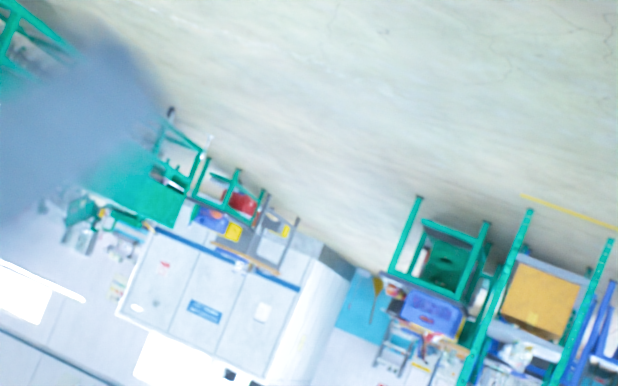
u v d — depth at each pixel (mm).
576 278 5162
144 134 74
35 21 5208
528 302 5298
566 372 7923
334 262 16069
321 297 16147
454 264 6903
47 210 65
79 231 19633
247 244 10826
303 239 14935
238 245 10907
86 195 68
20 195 64
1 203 62
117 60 74
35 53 5694
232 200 10629
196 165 8071
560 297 5251
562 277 5200
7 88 66
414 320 6365
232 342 15009
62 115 68
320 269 15309
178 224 15592
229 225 10234
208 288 15267
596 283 5125
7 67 5159
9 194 63
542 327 5255
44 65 69
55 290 17268
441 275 6918
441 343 8313
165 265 15544
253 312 14987
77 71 70
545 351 5495
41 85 68
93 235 19640
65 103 68
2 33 5045
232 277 15179
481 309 8158
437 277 6924
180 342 15261
